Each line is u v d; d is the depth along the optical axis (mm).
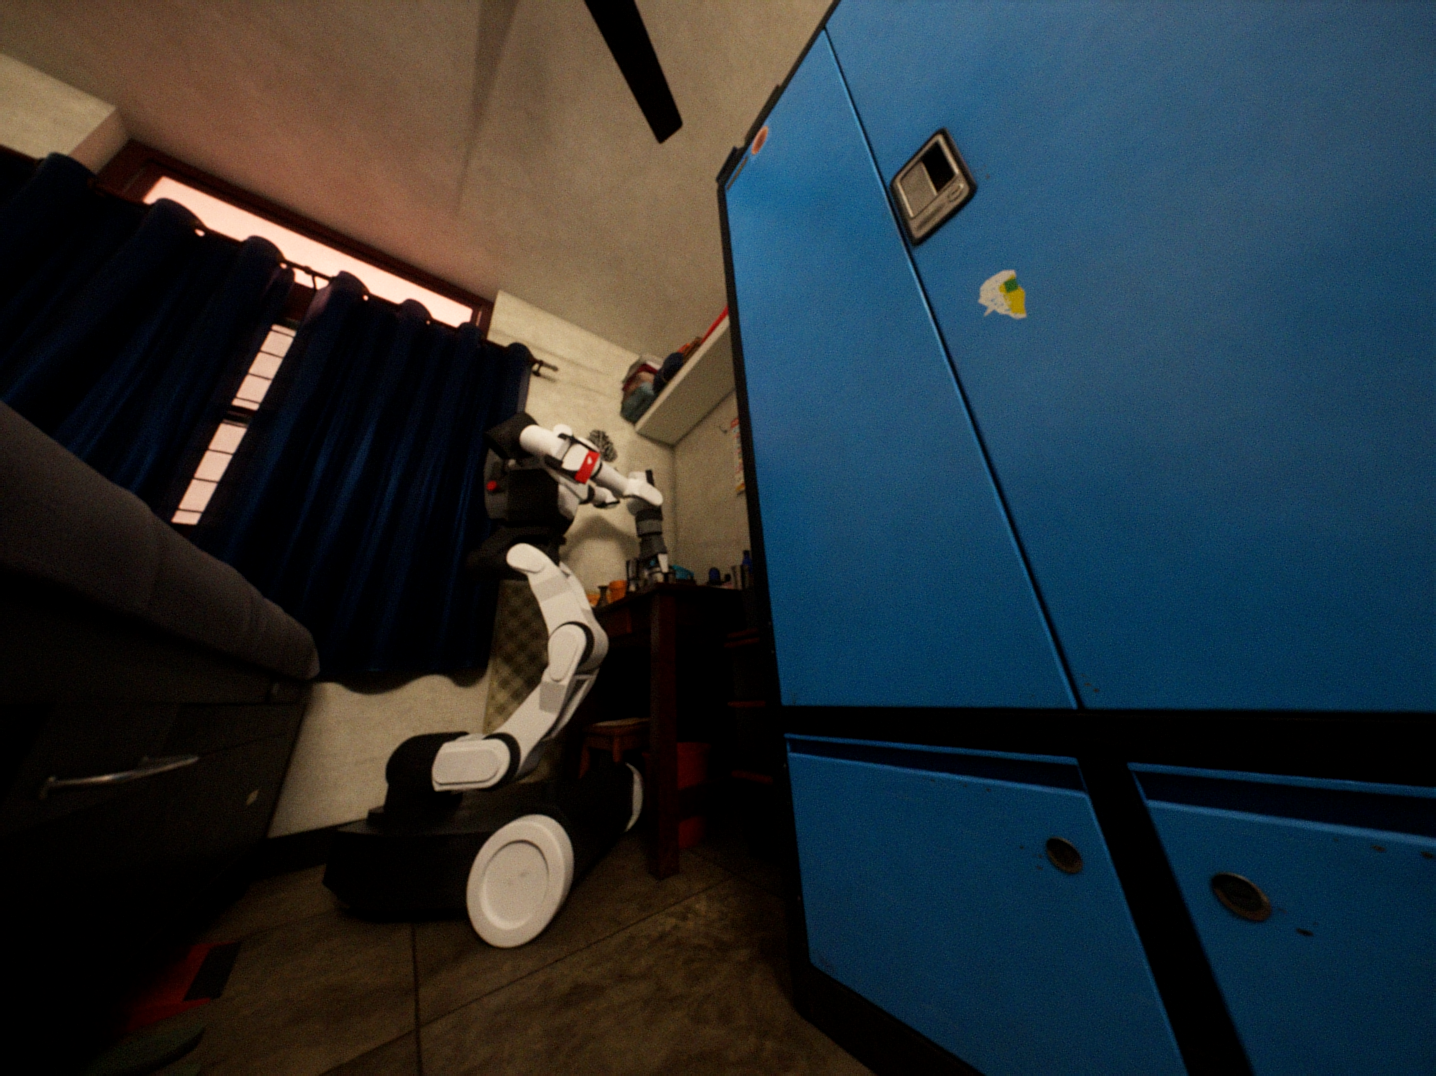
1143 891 319
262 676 826
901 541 544
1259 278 331
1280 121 338
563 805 872
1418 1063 228
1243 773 293
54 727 327
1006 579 436
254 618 697
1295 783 275
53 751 331
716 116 1632
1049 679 391
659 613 1165
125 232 1346
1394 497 266
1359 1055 242
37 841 345
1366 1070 239
